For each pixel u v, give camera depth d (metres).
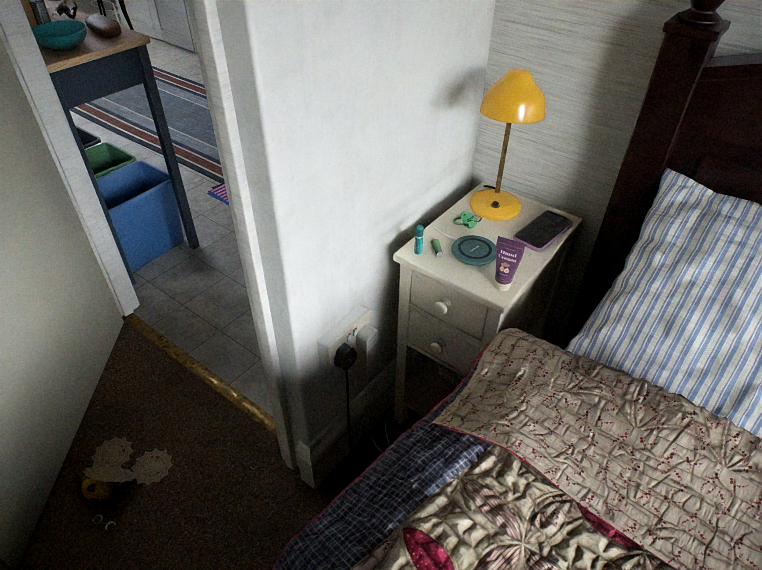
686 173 1.055
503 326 1.149
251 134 0.824
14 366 1.280
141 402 1.638
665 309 0.957
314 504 1.408
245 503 1.409
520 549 0.681
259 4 0.701
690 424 0.744
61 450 1.471
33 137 1.372
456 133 1.280
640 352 0.964
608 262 1.225
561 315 1.514
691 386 0.917
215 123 0.849
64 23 1.611
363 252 1.169
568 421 0.803
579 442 0.782
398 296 1.401
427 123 1.157
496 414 0.818
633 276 1.008
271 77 0.767
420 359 1.590
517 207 1.287
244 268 1.046
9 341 1.264
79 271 1.583
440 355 1.292
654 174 1.060
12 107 1.291
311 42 0.800
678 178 1.036
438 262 1.160
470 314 1.151
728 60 0.924
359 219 1.102
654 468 0.739
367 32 0.887
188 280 2.047
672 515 0.708
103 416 1.601
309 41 0.796
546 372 0.854
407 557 0.663
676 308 0.948
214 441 1.542
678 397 0.765
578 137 1.215
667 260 0.987
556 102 1.203
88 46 1.596
